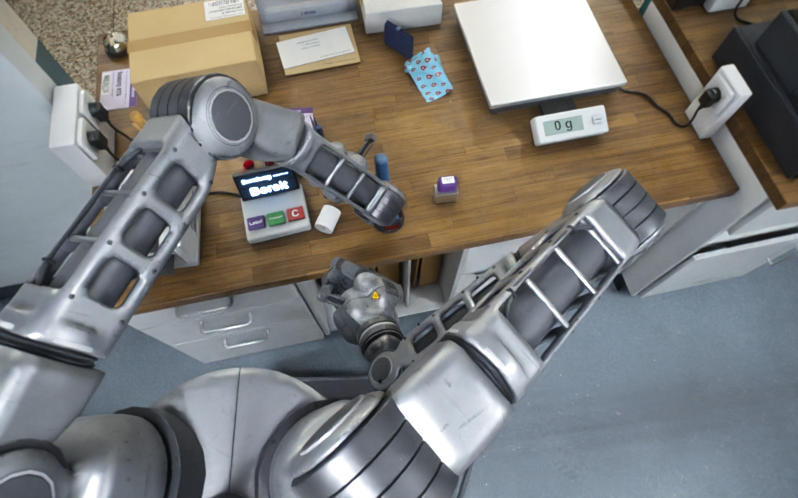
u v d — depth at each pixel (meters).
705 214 1.498
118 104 1.462
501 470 1.834
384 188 0.985
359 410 0.467
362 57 1.535
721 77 1.275
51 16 2.773
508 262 0.789
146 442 0.606
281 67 1.519
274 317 1.564
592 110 1.365
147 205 0.576
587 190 0.693
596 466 1.838
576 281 0.612
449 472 0.468
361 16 1.605
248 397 0.694
